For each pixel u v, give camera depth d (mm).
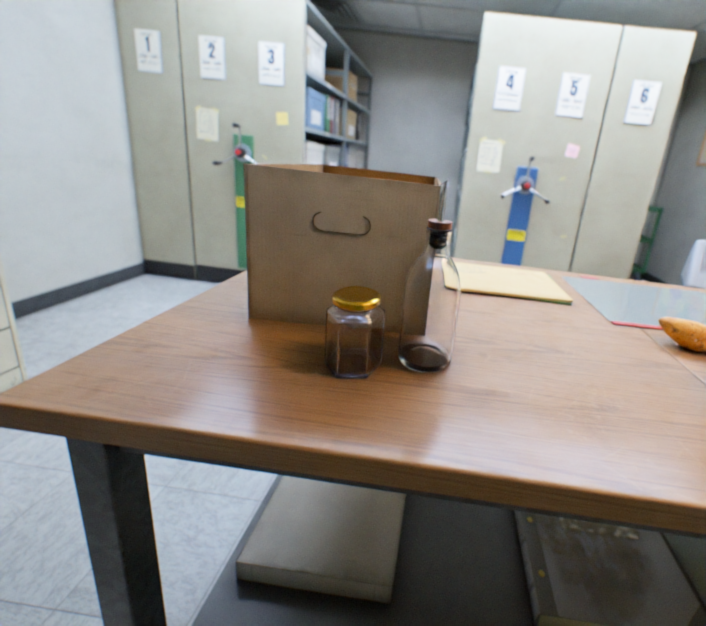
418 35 3771
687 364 585
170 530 942
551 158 2205
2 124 1694
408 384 449
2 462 1075
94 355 435
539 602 662
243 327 541
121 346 459
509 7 2908
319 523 753
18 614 750
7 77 1692
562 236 2325
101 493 416
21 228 1821
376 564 689
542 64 2073
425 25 3488
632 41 2012
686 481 347
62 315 1932
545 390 469
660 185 4003
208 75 2215
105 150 2209
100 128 2162
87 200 2136
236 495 1056
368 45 3847
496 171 2247
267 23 2119
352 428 366
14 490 998
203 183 2402
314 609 646
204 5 2118
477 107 2158
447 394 438
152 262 2580
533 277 948
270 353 482
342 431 360
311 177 512
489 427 390
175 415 356
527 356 552
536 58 2068
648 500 324
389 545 726
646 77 2053
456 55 3812
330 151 2837
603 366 548
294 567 669
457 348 552
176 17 2147
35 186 1860
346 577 663
